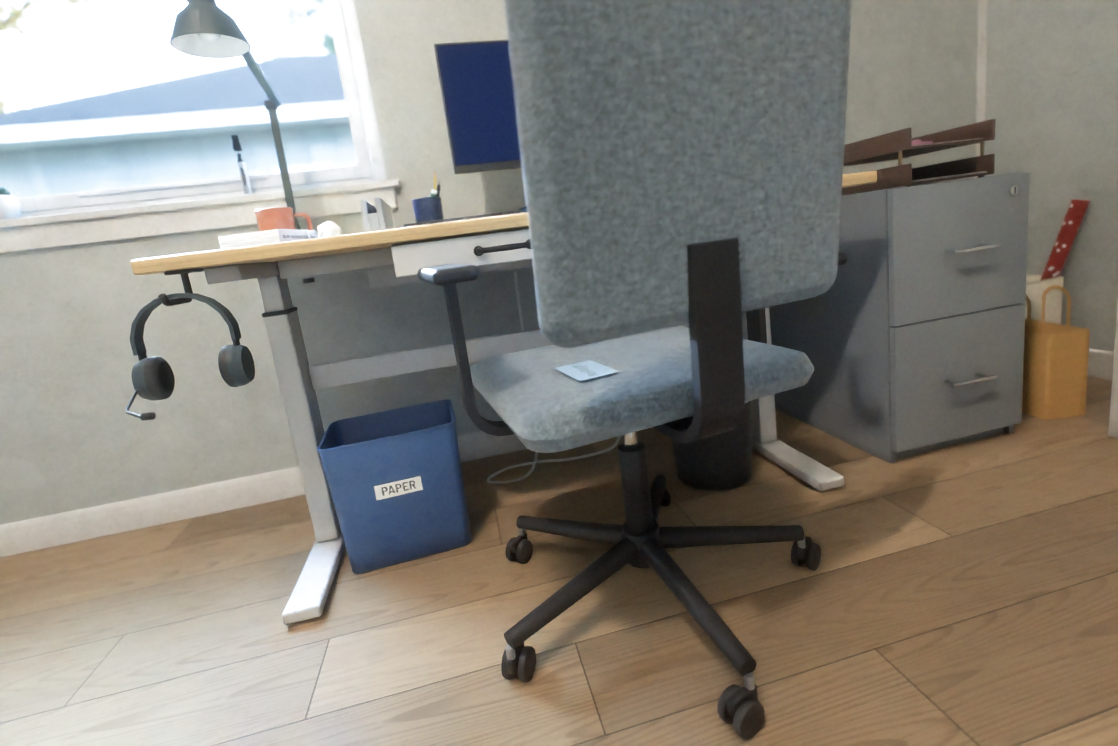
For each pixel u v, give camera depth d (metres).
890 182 1.361
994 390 1.391
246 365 0.885
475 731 0.770
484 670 0.879
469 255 0.970
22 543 1.512
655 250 0.605
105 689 0.947
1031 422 1.507
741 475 1.355
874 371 1.380
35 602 1.253
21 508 1.510
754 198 0.637
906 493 1.234
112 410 1.521
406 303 1.650
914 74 1.906
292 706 0.857
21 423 1.477
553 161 0.539
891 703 0.730
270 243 0.892
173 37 1.025
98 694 0.937
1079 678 0.731
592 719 0.765
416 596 1.093
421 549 1.222
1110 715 0.677
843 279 1.434
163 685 0.938
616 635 0.917
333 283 1.596
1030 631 0.817
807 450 1.515
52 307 1.451
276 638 1.021
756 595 0.969
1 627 1.172
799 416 1.730
